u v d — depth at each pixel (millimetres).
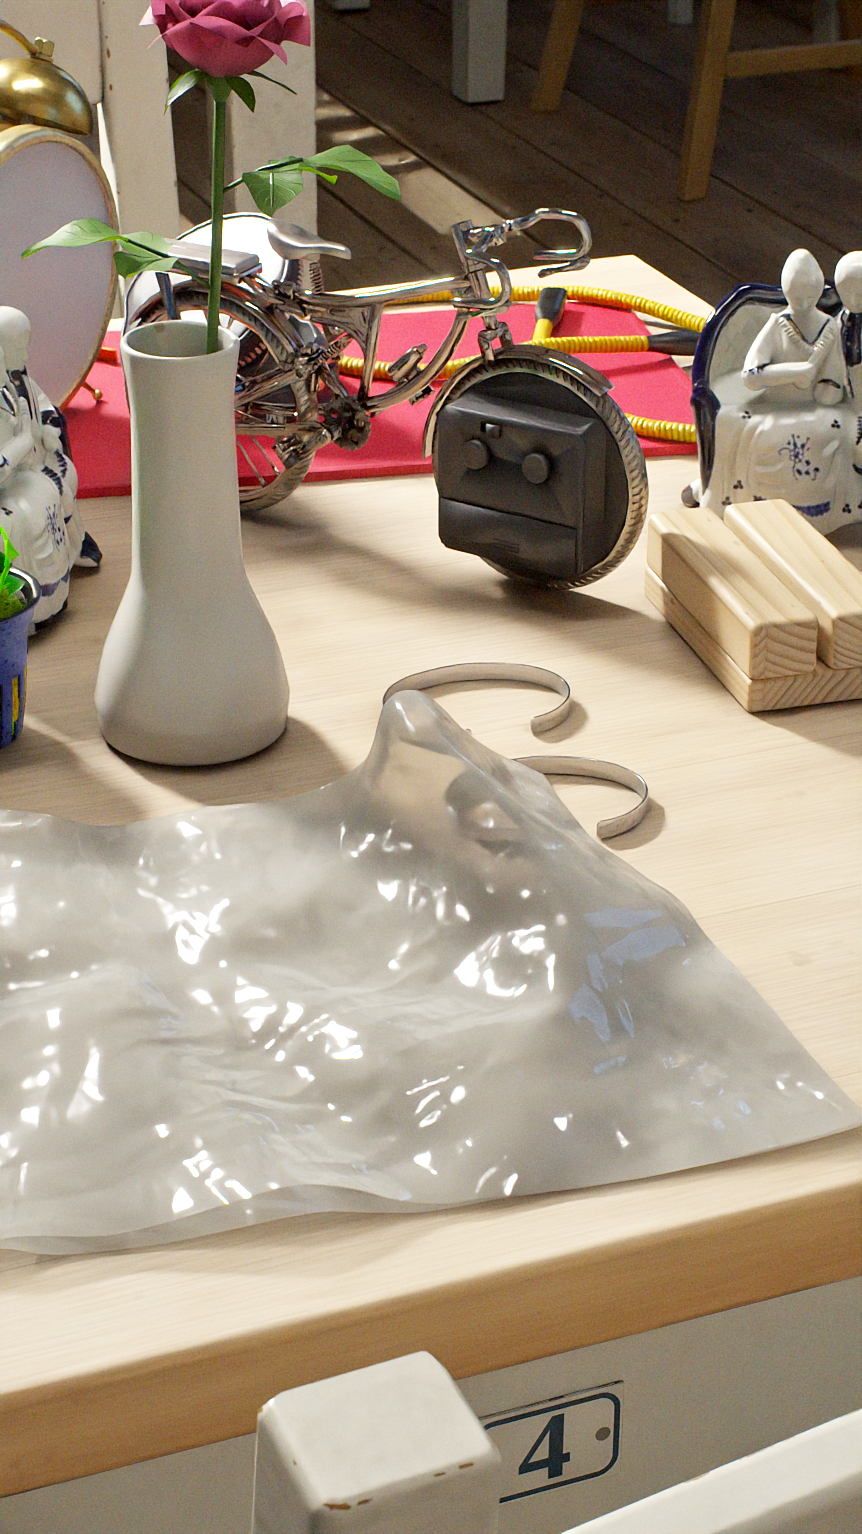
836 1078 783
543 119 4443
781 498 1083
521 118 4449
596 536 1031
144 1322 691
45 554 1008
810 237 3936
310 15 2415
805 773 937
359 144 4318
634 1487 790
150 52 1465
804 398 1083
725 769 939
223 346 912
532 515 1029
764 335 1078
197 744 931
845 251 3885
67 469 1043
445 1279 707
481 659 1010
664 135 4369
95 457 1161
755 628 961
